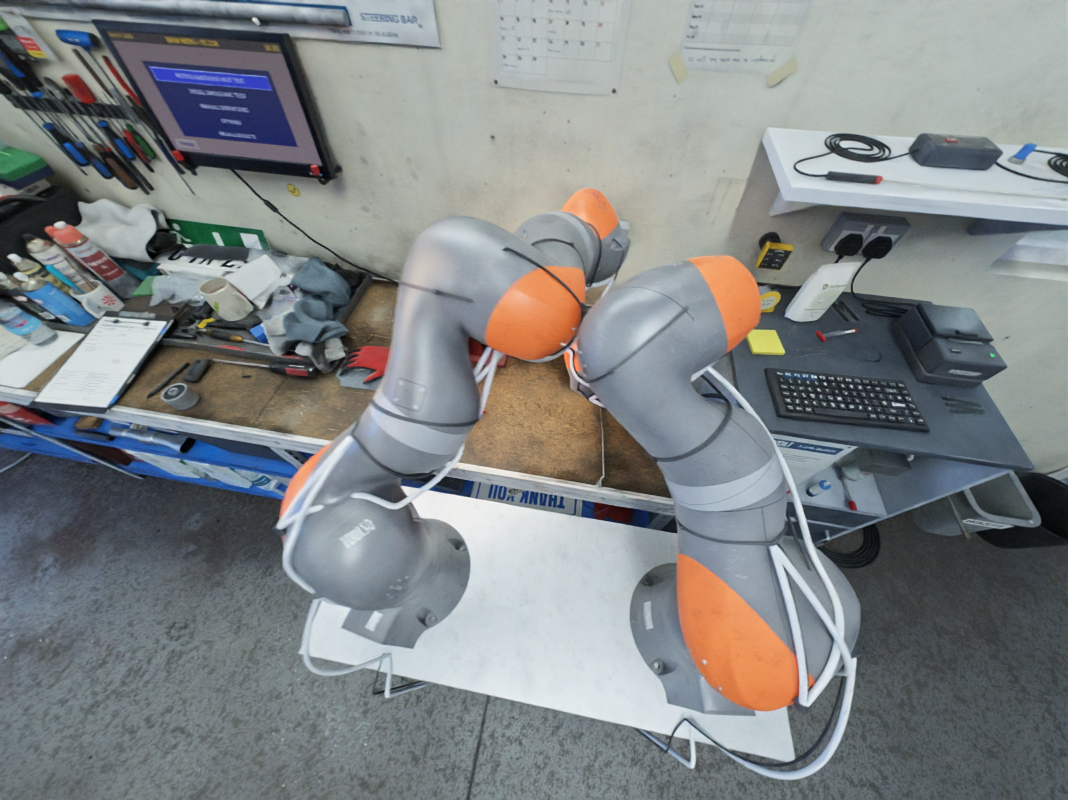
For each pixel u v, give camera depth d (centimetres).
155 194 123.9
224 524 167.3
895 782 122.9
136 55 86.8
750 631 42.5
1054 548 164.9
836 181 67.9
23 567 156.9
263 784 121.2
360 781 121.7
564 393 108.3
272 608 149.0
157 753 125.2
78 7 82.9
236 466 132.4
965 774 124.2
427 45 79.0
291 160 97.9
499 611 82.2
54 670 137.6
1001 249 93.3
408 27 77.1
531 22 74.1
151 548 161.4
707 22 69.9
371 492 53.3
